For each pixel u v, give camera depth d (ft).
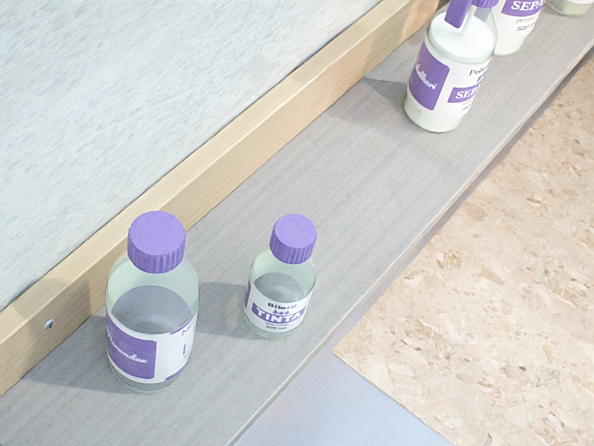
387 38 2.682
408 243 2.385
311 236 1.921
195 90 2.029
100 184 1.928
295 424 3.750
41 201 1.768
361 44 2.529
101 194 1.958
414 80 2.542
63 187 1.806
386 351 4.011
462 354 4.062
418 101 2.556
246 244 2.303
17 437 1.922
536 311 4.259
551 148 4.883
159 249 1.667
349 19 2.533
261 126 2.291
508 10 2.696
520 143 4.865
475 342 4.109
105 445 1.946
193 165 2.167
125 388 2.030
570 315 4.276
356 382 3.905
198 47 1.918
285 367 2.125
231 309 2.190
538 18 3.006
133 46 1.705
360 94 2.665
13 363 1.930
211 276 2.233
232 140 2.230
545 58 2.895
